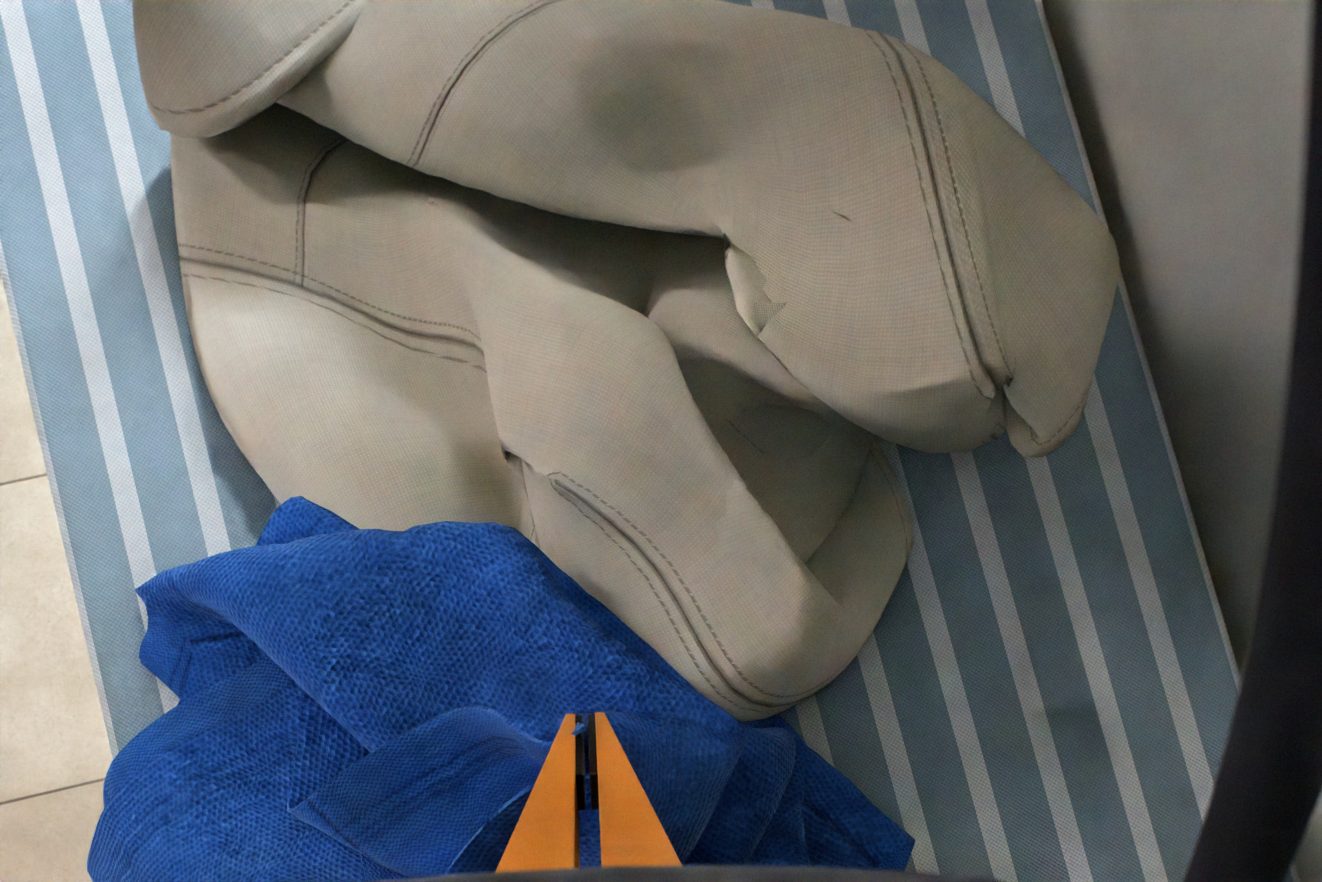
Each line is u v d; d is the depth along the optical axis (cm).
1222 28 32.2
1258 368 34.1
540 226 32.7
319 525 30.9
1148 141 36.3
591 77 26.6
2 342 117.2
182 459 34.4
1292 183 31.2
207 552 34.2
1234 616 37.9
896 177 26.1
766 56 25.9
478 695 30.4
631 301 31.5
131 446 34.3
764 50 25.9
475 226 29.6
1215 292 35.1
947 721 35.2
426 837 30.2
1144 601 35.9
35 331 34.4
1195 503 38.4
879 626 35.3
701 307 30.1
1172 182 35.7
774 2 36.7
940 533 35.7
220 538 34.3
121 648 33.8
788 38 25.8
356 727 30.1
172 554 34.1
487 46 26.9
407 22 27.9
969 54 37.0
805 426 32.6
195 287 34.2
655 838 19.1
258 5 28.9
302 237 33.6
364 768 29.5
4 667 114.6
